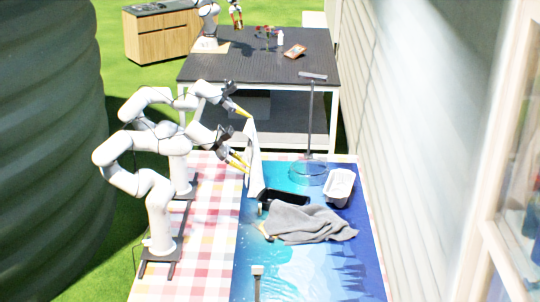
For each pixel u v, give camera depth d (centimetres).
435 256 202.9
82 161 348.2
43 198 312.3
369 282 250.8
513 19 134.1
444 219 194.2
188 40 718.6
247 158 303.3
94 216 376.8
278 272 255.4
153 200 246.6
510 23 135.8
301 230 275.5
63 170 329.6
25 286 316.9
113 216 410.9
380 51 349.2
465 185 173.0
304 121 510.0
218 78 451.6
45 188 315.5
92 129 355.6
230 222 288.9
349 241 277.1
